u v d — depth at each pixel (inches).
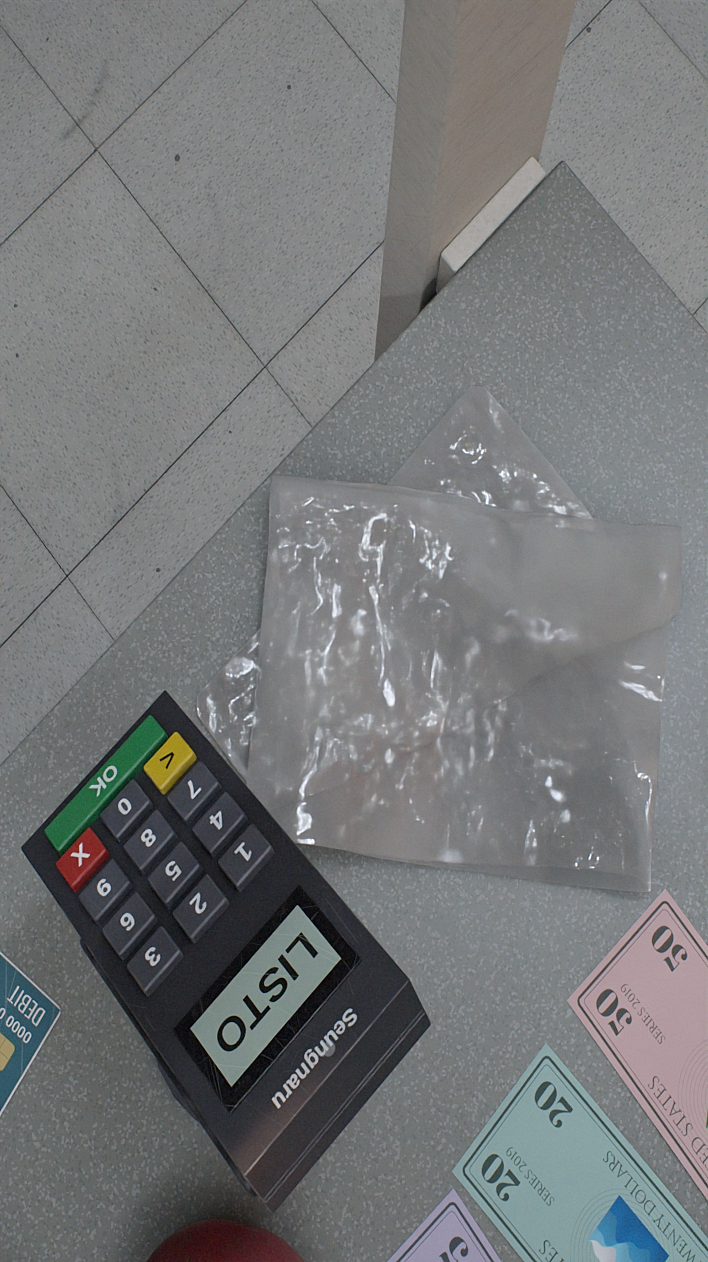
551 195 33.29
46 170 74.77
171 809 25.60
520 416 32.25
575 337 32.64
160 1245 27.22
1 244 73.99
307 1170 23.02
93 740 30.64
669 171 75.58
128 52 76.16
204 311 73.49
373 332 73.48
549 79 31.37
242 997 23.39
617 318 32.75
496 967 29.93
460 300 32.74
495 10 26.91
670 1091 29.50
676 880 30.36
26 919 29.90
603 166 75.55
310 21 76.76
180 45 76.31
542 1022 29.74
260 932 23.86
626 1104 29.47
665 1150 29.32
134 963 24.20
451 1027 29.68
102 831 25.86
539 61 30.24
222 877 24.62
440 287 34.06
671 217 75.08
